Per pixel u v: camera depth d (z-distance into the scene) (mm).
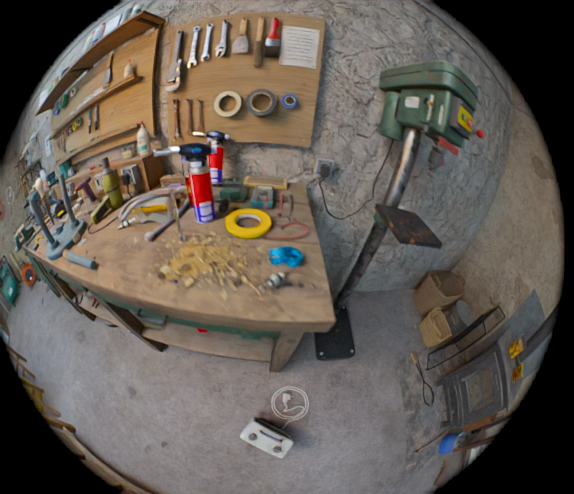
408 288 1467
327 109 604
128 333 920
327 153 742
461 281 1135
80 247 366
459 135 244
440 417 469
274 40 360
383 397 755
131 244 412
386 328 1170
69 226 399
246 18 278
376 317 1251
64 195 306
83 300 723
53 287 591
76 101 289
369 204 911
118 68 296
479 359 414
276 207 618
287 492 277
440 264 1221
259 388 839
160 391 694
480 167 583
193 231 480
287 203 649
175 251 412
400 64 373
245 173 821
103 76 283
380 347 1050
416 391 725
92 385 487
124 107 476
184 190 648
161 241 435
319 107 603
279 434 493
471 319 828
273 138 677
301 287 368
